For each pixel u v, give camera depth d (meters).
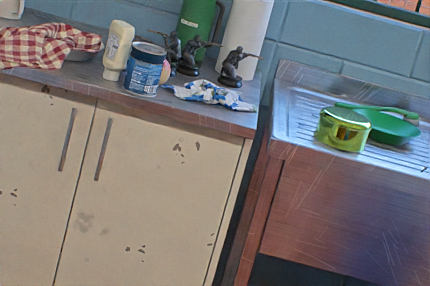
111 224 3.206
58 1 3.645
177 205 3.180
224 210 3.210
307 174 3.098
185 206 3.179
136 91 3.078
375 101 3.649
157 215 3.191
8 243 3.241
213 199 3.169
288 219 3.135
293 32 3.625
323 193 3.109
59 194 3.192
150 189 3.172
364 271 3.162
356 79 3.636
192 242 3.206
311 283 3.847
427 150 3.357
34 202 3.203
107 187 3.178
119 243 3.220
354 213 3.119
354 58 3.635
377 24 3.602
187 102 3.133
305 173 3.097
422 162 3.232
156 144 3.137
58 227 3.218
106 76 3.139
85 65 3.214
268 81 3.672
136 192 3.177
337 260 3.158
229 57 3.372
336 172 3.085
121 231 3.210
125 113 3.119
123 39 3.094
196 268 3.226
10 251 3.247
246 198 3.715
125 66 3.131
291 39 3.632
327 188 3.105
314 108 3.467
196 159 3.141
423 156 3.283
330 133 3.142
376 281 3.167
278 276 3.847
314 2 3.596
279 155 3.082
